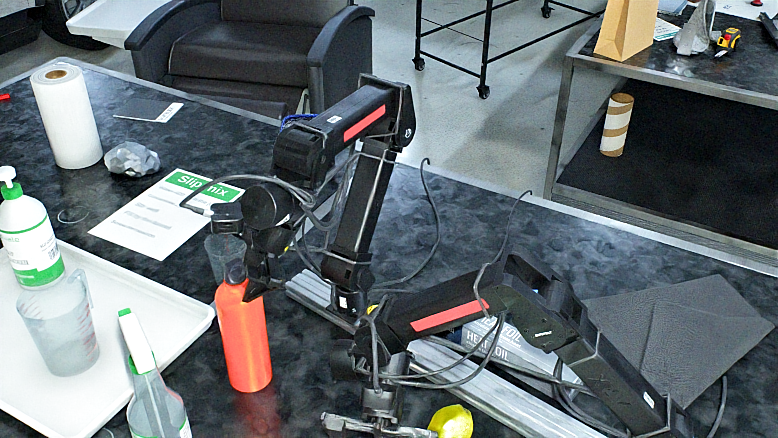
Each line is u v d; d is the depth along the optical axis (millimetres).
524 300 907
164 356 1291
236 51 2835
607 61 2361
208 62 2835
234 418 1218
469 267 1533
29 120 2030
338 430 1051
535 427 1169
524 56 4381
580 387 1065
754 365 1318
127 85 2207
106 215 1675
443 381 1268
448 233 1627
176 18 2929
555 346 934
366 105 1151
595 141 2947
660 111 3152
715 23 2626
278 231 1087
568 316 931
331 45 2652
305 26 3225
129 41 2675
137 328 1003
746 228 2484
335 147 1098
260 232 1097
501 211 1695
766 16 2622
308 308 1431
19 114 2058
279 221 1026
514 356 1268
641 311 1423
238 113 2069
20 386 1266
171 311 1417
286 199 1026
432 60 4329
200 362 1317
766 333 1357
